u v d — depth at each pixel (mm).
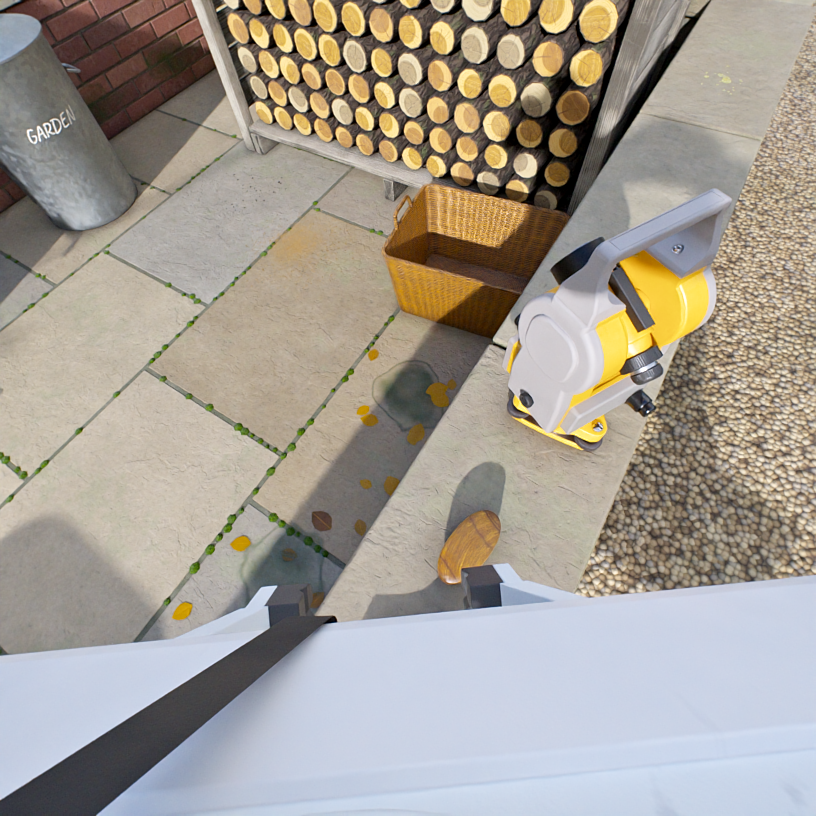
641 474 1031
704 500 992
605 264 327
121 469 1240
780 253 1331
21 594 1091
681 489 1007
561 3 1021
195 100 2223
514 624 75
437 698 58
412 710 56
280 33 1493
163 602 1059
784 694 53
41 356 1466
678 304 397
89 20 1830
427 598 517
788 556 924
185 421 1302
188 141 2042
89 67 1901
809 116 1647
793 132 1608
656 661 62
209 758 52
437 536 551
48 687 69
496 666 64
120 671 72
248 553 1102
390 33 1290
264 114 1828
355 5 1284
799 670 57
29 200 1902
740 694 54
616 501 1004
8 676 74
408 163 1622
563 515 552
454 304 1282
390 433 1235
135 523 1160
